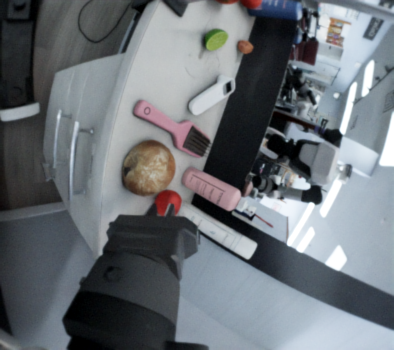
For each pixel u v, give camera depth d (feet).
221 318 1.767
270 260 1.353
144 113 0.741
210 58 1.013
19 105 1.406
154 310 0.271
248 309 1.561
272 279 1.421
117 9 2.081
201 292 1.914
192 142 1.183
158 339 0.220
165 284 0.352
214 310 1.820
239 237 1.274
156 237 0.530
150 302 0.282
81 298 0.241
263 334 1.439
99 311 0.216
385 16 0.169
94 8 1.756
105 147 0.721
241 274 1.607
